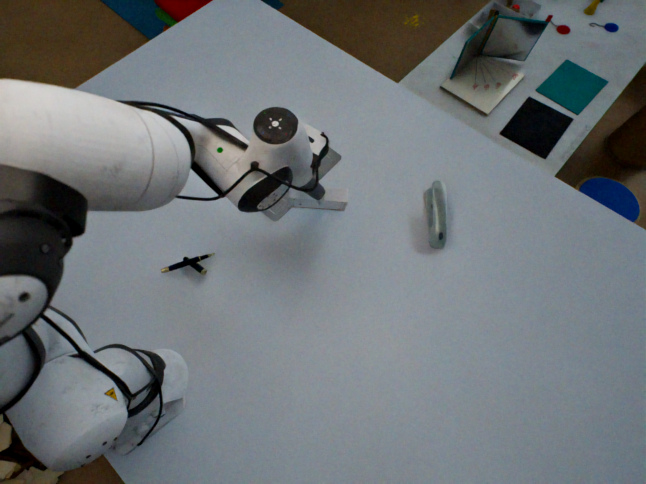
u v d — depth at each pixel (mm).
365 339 833
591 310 862
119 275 897
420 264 910
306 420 764
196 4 2202
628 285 888
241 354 819
